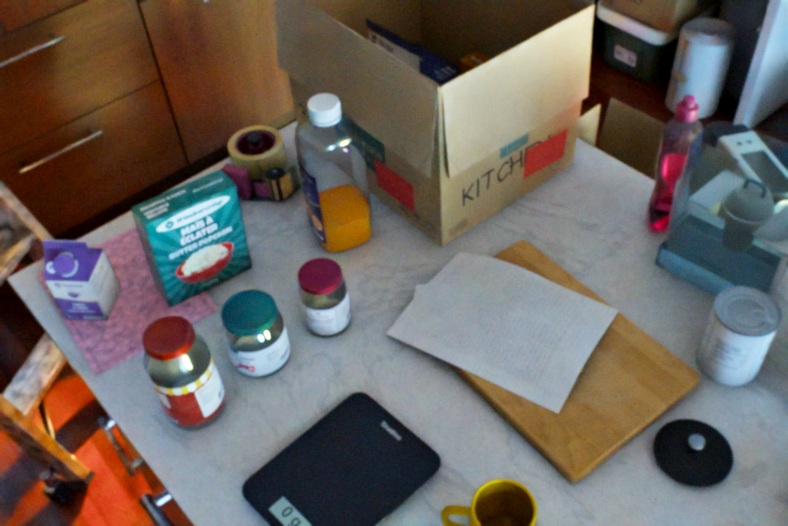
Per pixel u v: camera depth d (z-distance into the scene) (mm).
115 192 2698
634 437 1098
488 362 1172
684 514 1025
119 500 2101
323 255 1370
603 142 1883
